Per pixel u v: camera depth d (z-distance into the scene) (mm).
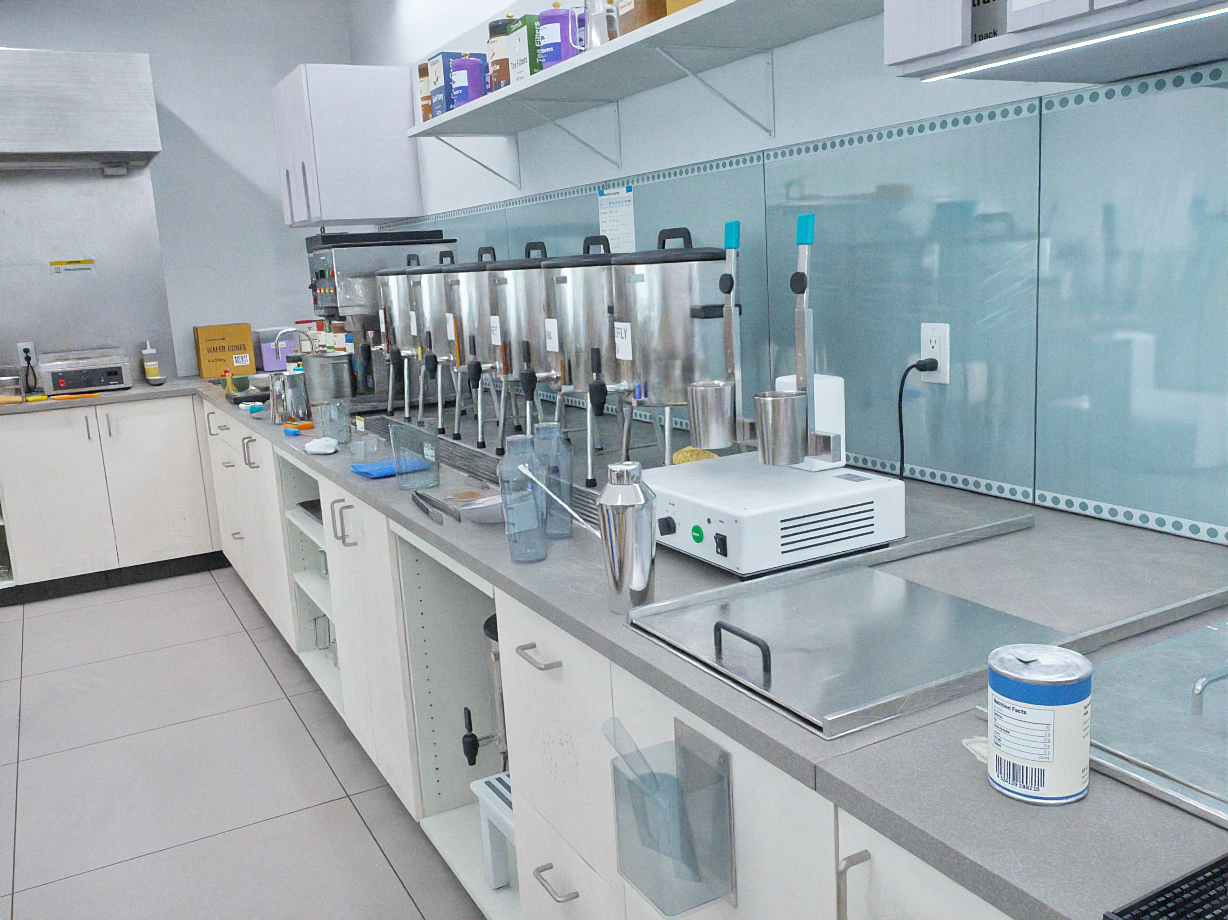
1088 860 828
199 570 5144
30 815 2852
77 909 2407
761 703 1146
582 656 1514
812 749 1037
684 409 2923
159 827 2749
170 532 5004
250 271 5676
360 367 4132
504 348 2540
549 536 1897
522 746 1787
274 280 5742
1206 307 1576
